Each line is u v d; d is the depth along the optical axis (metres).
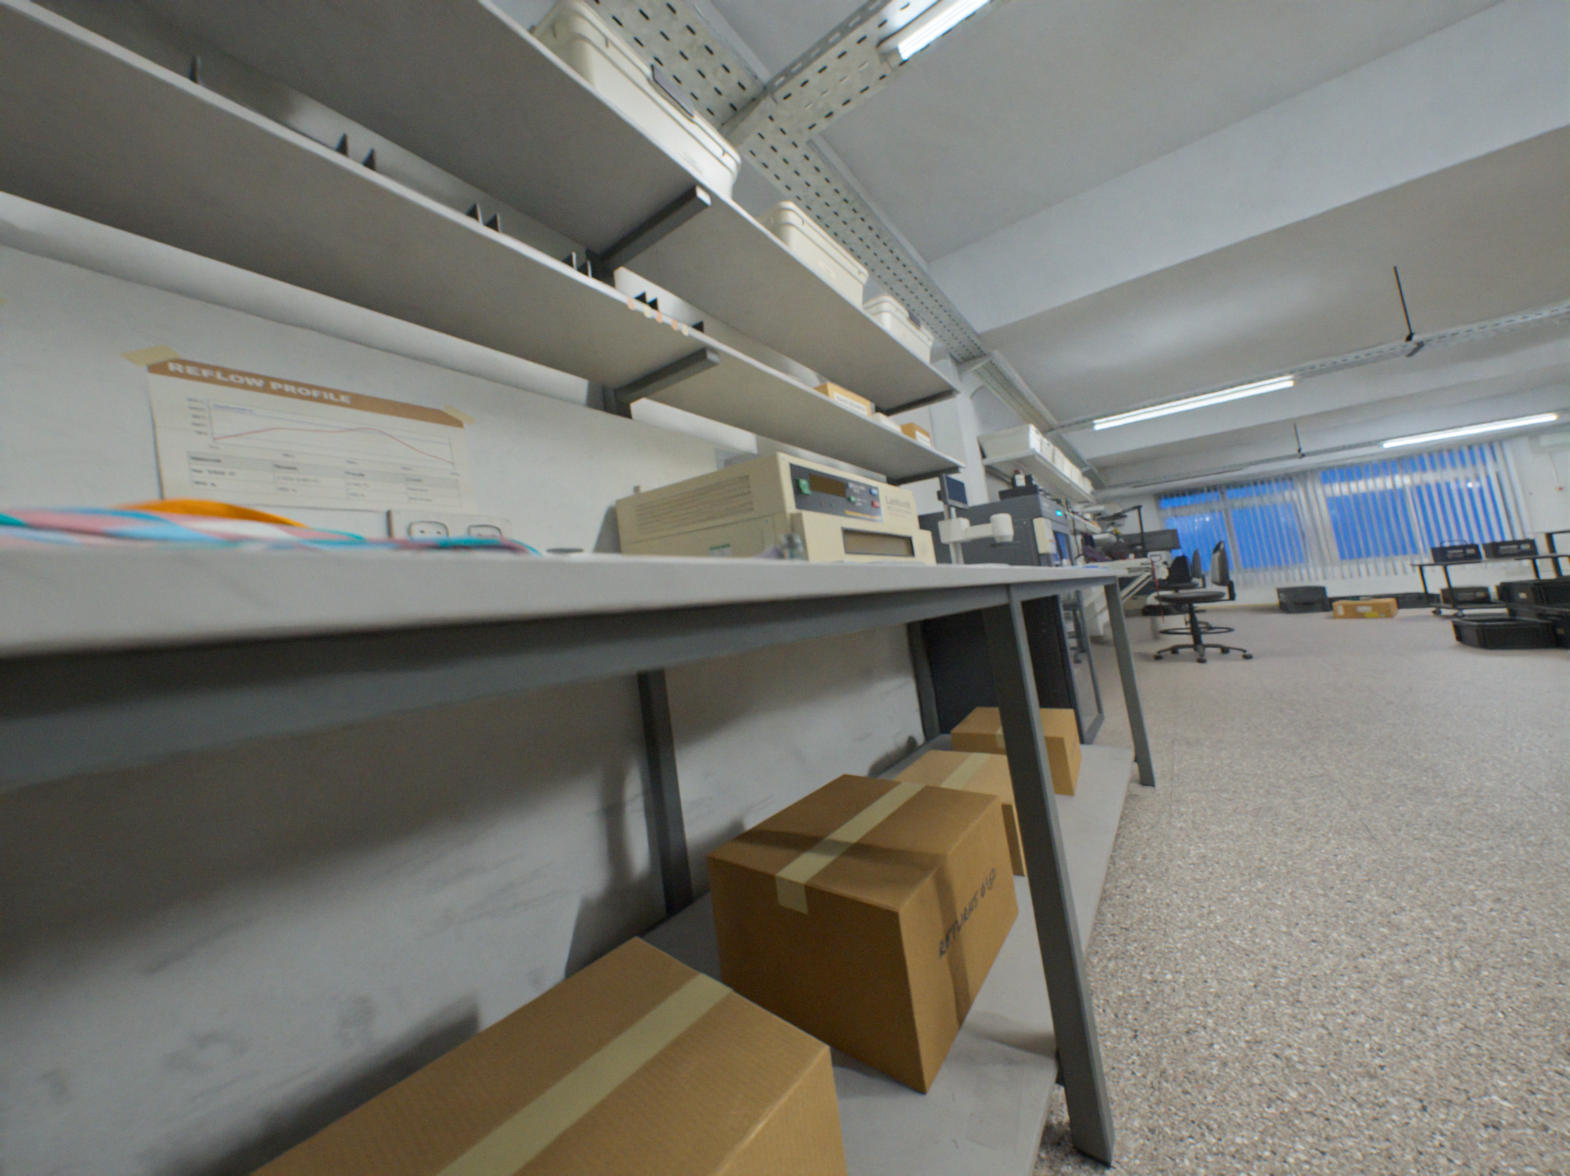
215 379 0.595
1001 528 1.542
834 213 1.618
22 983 0.486
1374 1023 0.749
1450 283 3.411
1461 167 1.742
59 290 0.519
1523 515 6.155
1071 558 2.309
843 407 1.280
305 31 0.647
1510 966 0.829
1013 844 1.015
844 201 1.573
